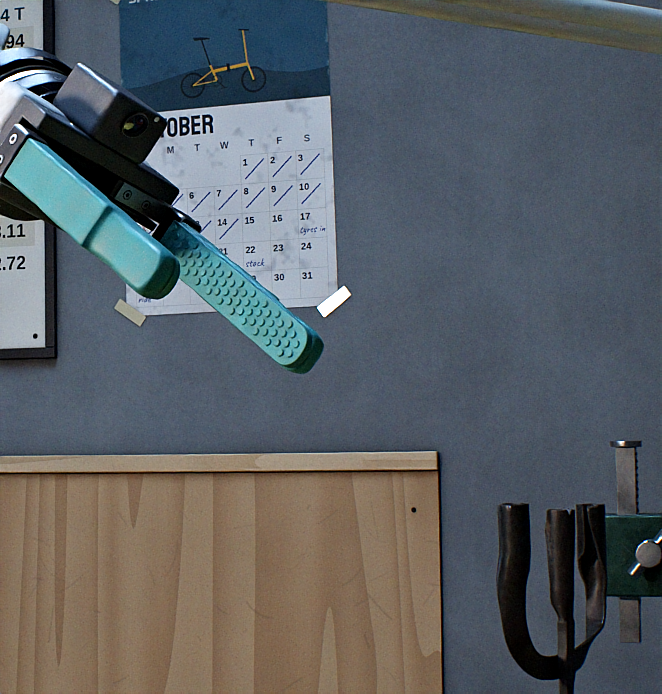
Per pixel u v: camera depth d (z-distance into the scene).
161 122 0.756
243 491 2.990
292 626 2.938
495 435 2.850
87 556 3.084
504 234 2.873
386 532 2.893
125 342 3.102
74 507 3.101
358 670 2.890
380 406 2.925
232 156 3.058
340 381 2.954
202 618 2.997
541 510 2.812
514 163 2.877
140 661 3.031
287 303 2.998
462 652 2.838
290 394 2.984
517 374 2.846
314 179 3.000
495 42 2.906
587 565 1.751
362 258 2.958
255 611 2.963
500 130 2.890
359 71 2.988
